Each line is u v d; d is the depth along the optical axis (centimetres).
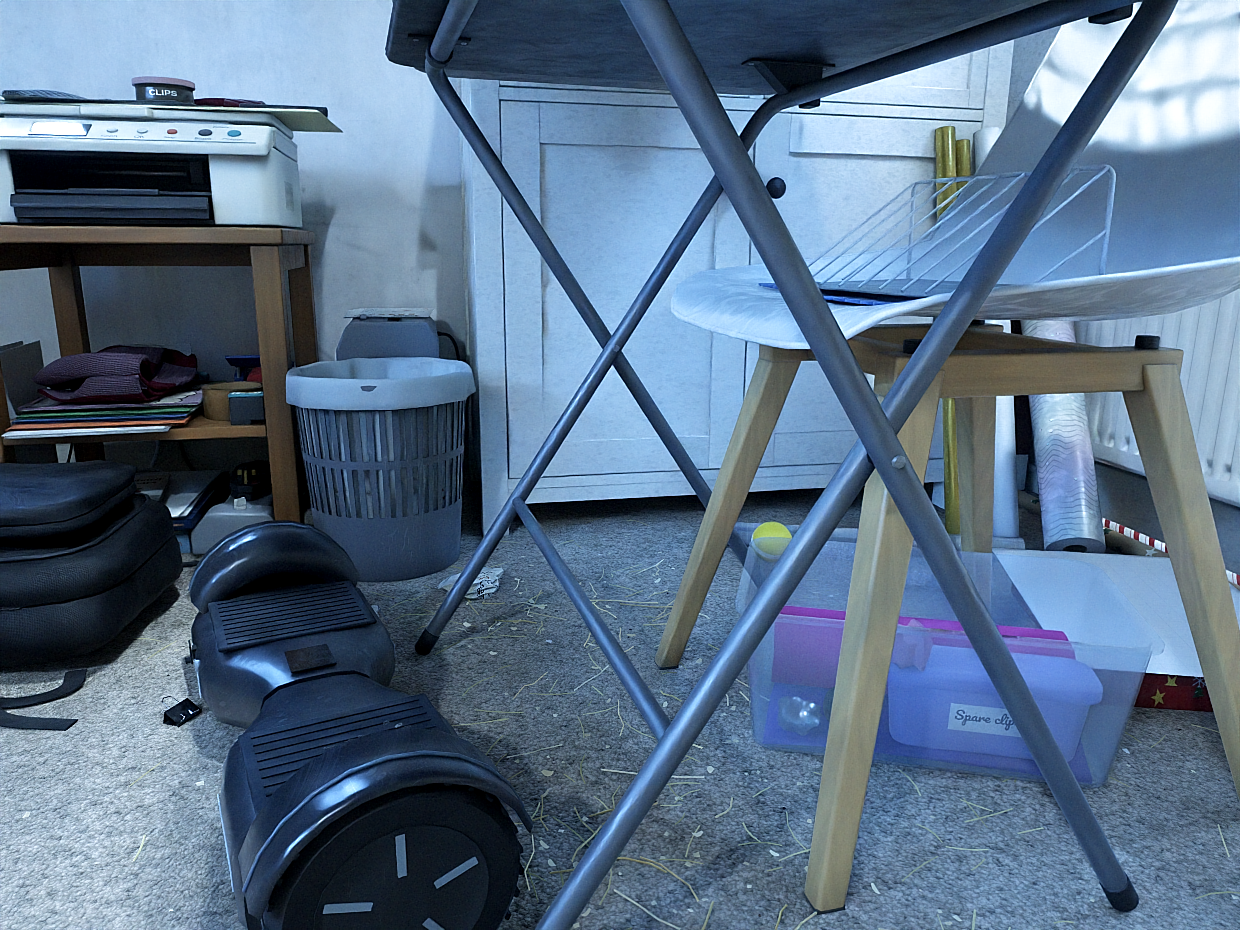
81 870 70.7
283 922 52.3
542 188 141.2
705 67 99.6
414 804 54.8
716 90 123.7
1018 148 99.7
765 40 86.1
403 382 122.9
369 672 83.6
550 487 153.1
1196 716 95.7
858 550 69.1
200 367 176.5
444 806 55.8
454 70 111.0
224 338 176.2
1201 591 74.9
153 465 176.0
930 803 80.4
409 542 130.9
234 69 165.1
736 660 53.8
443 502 135.0
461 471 138.0
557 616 120.2
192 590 97.2
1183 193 82.4
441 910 57.6
